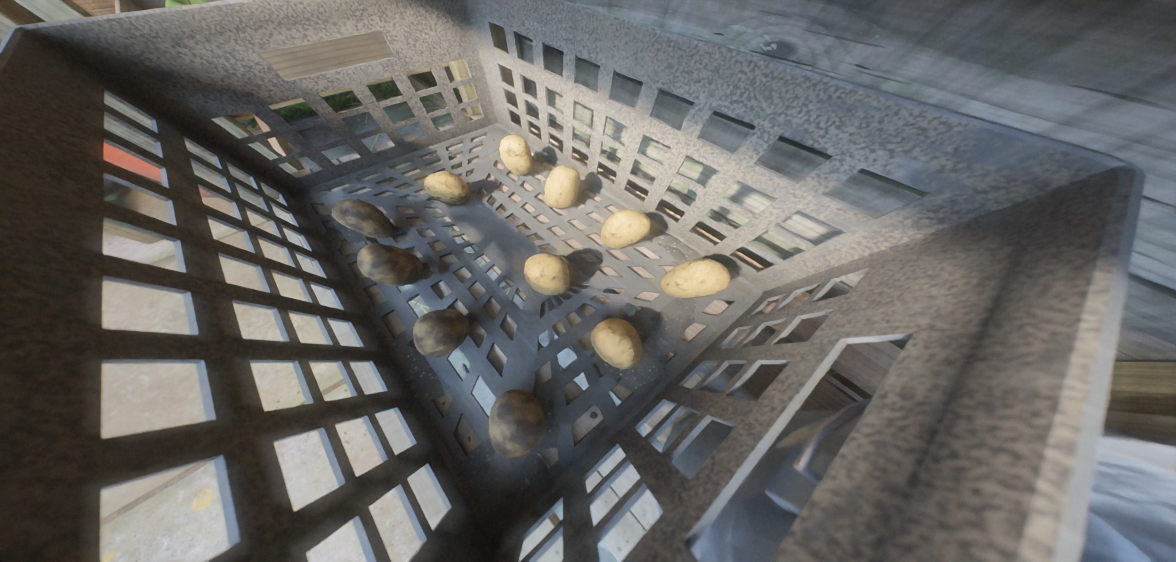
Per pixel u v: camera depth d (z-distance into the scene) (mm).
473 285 305
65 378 85
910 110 134
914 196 248
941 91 199
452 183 320
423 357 254
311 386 159
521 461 209
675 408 184
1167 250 177
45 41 197
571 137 359
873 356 262
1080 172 112
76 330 96
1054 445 53
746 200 375
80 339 95
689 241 328
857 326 130
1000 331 80
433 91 383
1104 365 60
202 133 282
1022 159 120
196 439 100
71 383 86
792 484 92
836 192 291
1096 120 165
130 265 128
